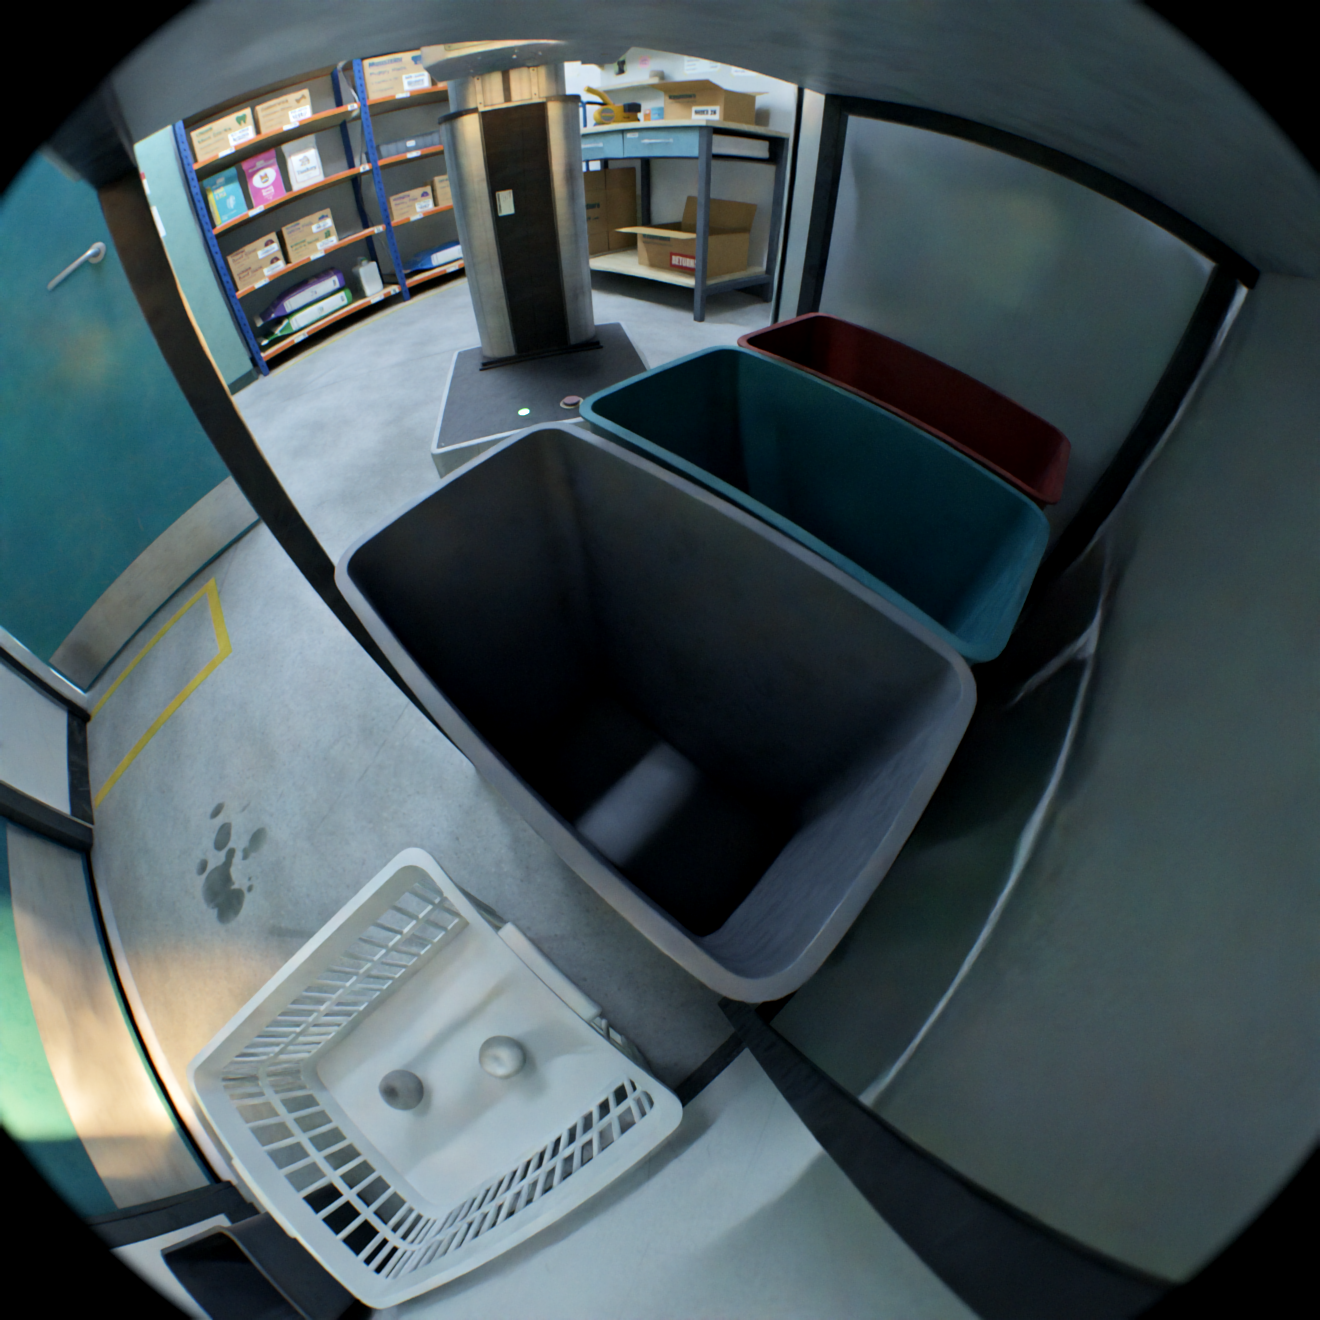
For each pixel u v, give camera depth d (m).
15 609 0.462
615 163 1.740
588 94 1.391
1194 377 0.304
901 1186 0.084
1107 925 0.152
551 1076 0.500
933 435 0.428
